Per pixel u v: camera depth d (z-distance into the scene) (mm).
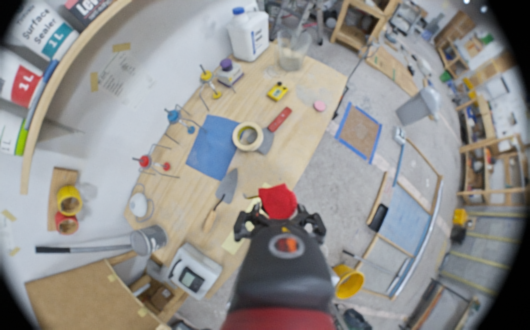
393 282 826
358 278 827
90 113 240
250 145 503
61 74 66
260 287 55
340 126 1334
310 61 608
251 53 574
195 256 424
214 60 605
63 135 156
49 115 112
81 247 253
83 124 230
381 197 1139
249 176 518
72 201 241
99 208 379
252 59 610
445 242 757
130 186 535
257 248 86
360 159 1248
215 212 461
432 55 1523
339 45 1601
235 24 429
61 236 181
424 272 745
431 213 932
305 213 219
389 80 1413
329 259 1076
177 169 549
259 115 564
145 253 358
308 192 1239
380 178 1181
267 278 57
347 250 1072
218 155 543
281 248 80
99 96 245
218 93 591
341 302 918
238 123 564
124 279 665
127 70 287
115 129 355
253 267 69
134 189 551
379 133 1275
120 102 326
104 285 295
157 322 325
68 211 194
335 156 1281
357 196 1178
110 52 202
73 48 63
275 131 544
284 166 514
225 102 592
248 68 625
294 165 511
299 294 51
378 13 749
